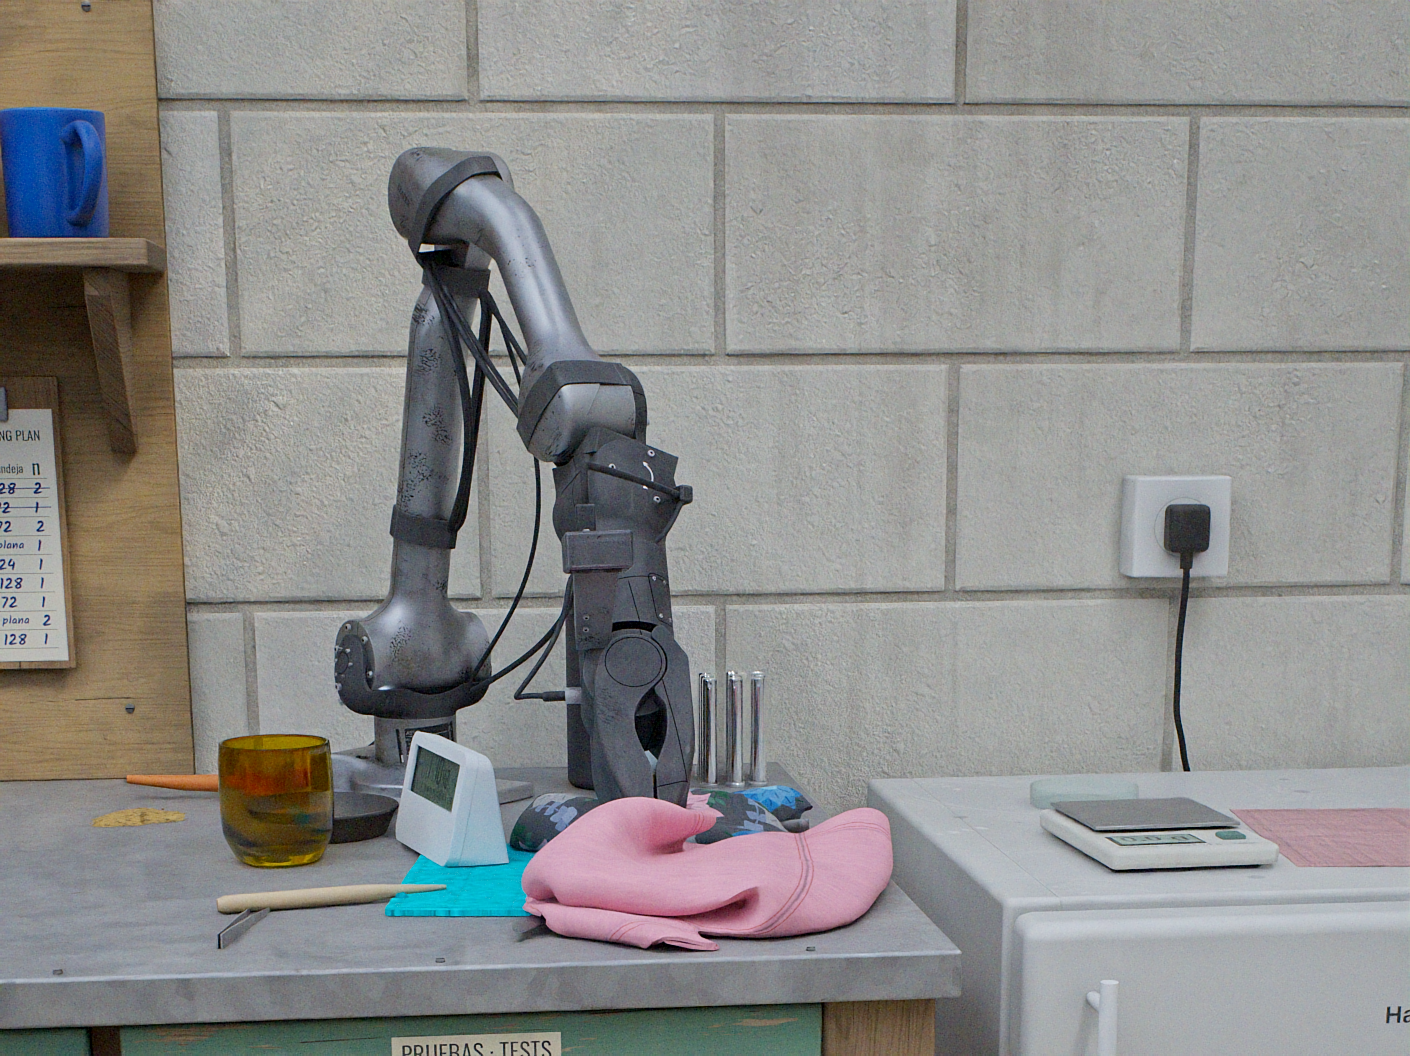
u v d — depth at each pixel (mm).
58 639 2135
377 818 1903
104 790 2130
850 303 2174
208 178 2091
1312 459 2255
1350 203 2201
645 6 2095
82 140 1925
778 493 2209
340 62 2079
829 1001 1549
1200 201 2187
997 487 2229
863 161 2145
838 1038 1581
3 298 2074
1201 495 2205
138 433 2113
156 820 1982
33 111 1938
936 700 2271
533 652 1997
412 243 1873
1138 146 2168
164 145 2080
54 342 2088
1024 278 2185
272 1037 1530
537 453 1791
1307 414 2244
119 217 2069
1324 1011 1720
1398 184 2201
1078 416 2221
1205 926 1697
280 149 2090
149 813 1990
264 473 2155
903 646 2255
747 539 2216
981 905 1811
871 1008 1578
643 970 1530
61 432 2106
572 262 2140
